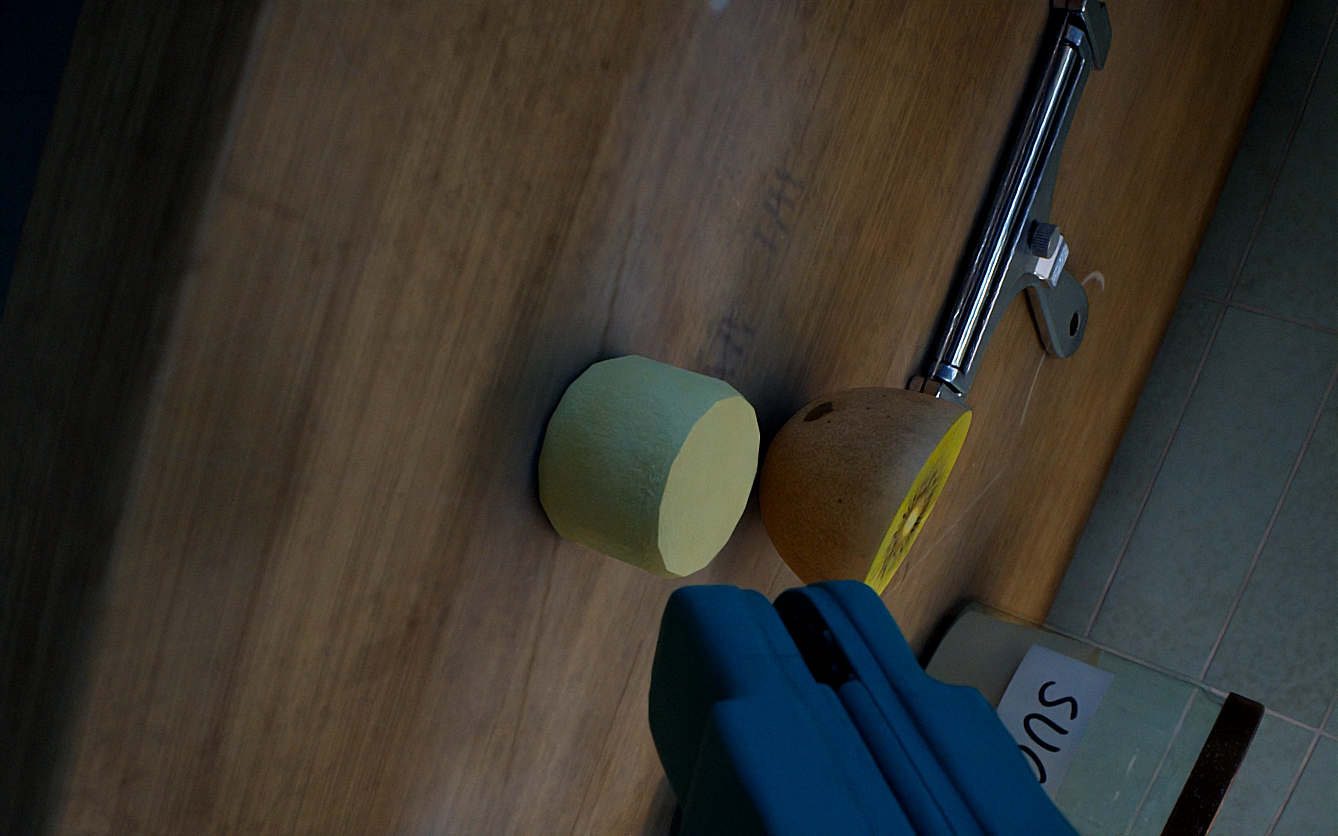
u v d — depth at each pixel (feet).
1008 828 0.377
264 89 0.384
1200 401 1.948
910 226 0.875
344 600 0.534
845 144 0.736
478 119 0.471
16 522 0.447
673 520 0.589
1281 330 1.870
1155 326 1.862
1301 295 1.849
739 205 0.664
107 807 0.468
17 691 0.452
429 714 0.629
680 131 0.587
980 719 0.420
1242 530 1.925
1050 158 0.986
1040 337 1.305
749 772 0.387
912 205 0.862
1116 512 2.034
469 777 0.690
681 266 0.642
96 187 0.414
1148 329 1.822
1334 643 1.857
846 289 0.829
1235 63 1.607
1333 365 1.831
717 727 0.407
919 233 0.895
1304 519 1.871
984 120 0.908
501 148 0.489
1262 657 1.919
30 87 0.553
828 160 0.727
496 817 0.737
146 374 0.404
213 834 0.527
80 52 0.418
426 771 0.650
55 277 0.429
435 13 0.428
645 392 0.579
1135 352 1.806
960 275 1.008
